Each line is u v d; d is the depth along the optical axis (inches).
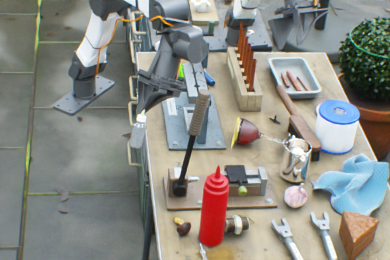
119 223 125.20
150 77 73.07
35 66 160.50
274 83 96.65
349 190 78.90
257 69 98.98
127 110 150.19
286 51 171.19
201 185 79.68
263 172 78.64
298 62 99.77
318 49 168.76
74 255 118.95
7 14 176.80
